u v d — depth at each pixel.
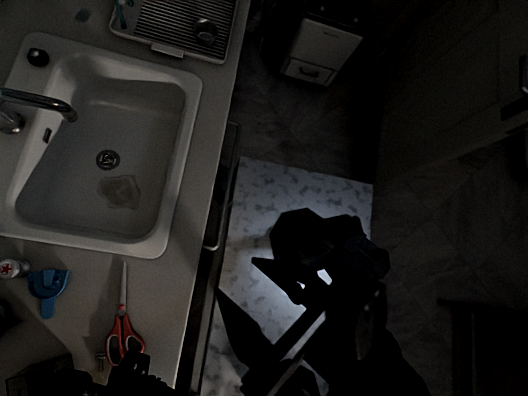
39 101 0.540
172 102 0.857
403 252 1.842
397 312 1.755
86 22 0.770
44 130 0.711
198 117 0.787
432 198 1.970
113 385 0.484
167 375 0.654
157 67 0.780
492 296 1.923
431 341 1.766
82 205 0.797
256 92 1.834
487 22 1.151
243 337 0.269
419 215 1.921
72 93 0.788
